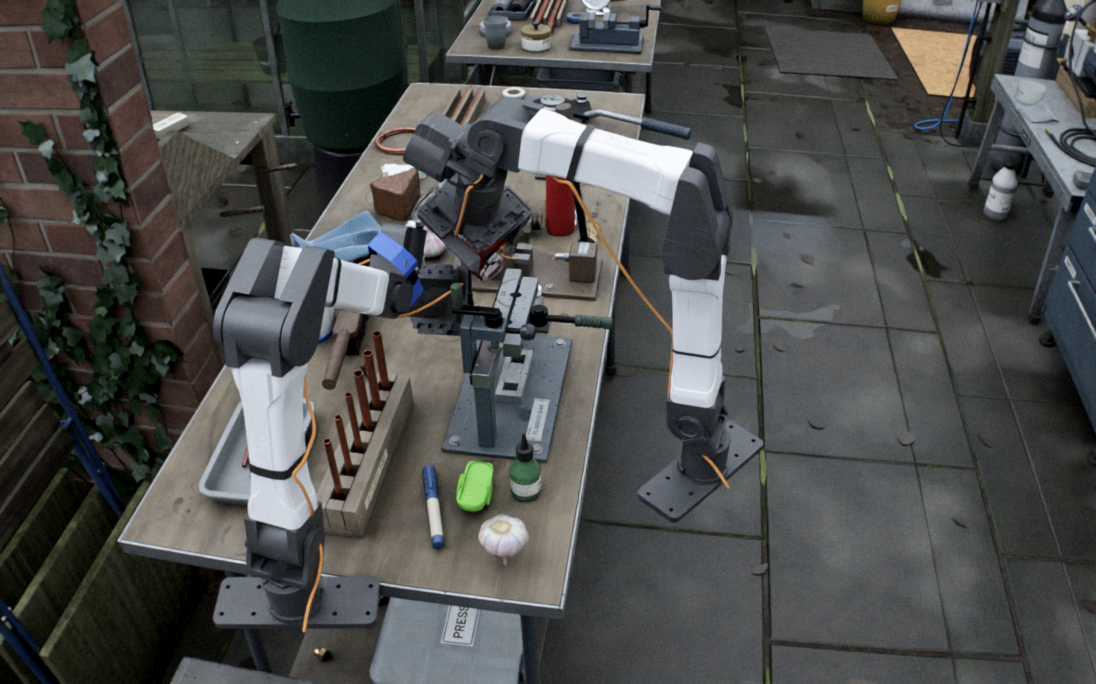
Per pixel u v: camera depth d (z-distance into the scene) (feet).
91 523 5.852
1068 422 8.212
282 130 12.098
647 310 9.663
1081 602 6.602
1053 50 10.898
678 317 3.505
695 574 6.970
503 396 4.382
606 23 8.499
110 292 5.330
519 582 3.605
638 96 7.289
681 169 3.132
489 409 4.015
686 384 3.676
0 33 4.364
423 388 4.530
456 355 4.731
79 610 5.201
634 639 6.512
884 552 7.084
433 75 13.816
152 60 12.601
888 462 7.891
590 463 7.925
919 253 10.523
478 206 3.566
